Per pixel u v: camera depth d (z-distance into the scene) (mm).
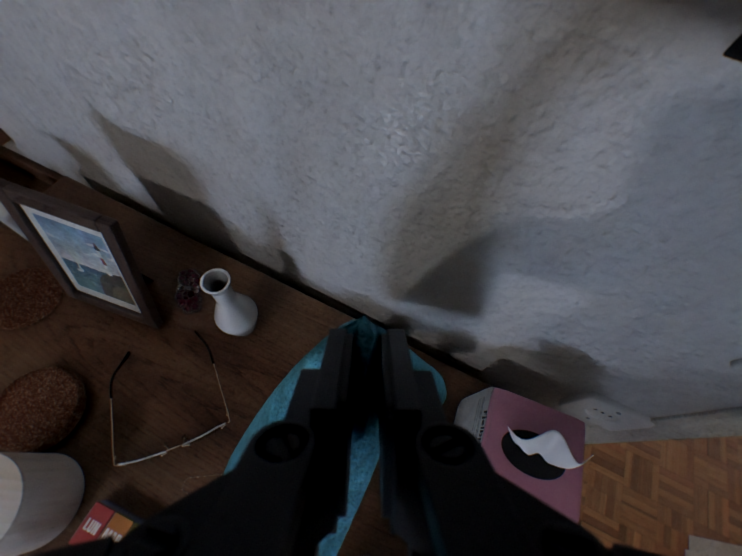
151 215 681
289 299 574
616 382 420
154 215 673
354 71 246
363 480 123
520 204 274
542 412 409
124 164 545
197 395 494
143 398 485
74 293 524
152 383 495
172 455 458
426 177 295
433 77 225
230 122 351
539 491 370
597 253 279
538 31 182
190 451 462
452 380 540
